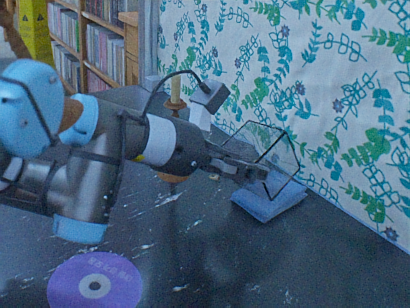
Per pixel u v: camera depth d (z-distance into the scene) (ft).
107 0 7.175
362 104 1.976
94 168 1.560
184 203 2.221
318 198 2.248
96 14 7.727
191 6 3.224
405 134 1.793
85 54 8.525
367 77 1.937
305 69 2.276
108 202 1.575
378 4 1.844
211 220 2.086
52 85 1.088
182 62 3.441
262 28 2.546
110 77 7.481
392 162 1.862
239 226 2.040
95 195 1.538
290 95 2.399
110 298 1.619
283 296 1.626
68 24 9.399
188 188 2.354
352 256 1.825
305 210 2.151
